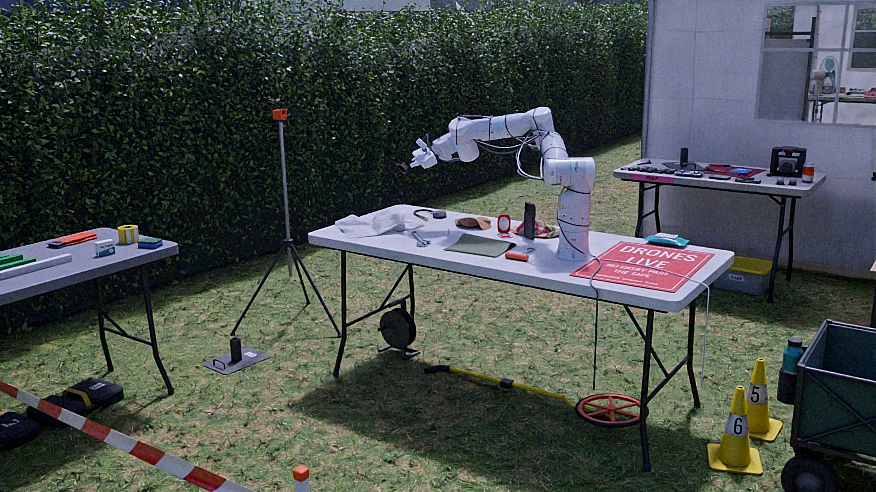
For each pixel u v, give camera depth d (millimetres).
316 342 4493
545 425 3538
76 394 3787
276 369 4152
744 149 5575
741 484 3071
